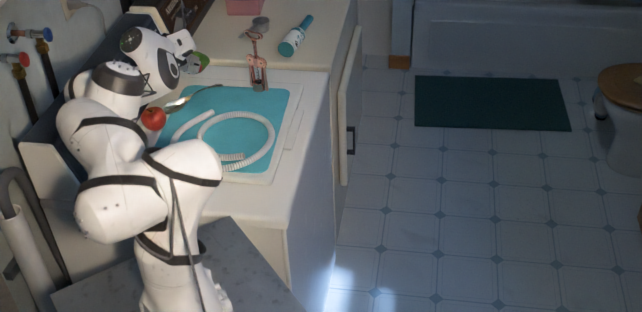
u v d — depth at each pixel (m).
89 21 2.136
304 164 1.855
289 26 2.414
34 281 1.825
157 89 1.767
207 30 2.410
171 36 1.876
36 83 1.875
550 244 2.825
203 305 1.215
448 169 3.210
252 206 1.705
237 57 2.262
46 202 1.755
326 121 2.218
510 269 2.727
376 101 3.658
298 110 1.981
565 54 3.709
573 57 3.713
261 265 1.482
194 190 1.165
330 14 2.474
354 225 2.944
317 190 2.138
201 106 2.003
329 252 2.527
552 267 2.729
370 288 2.674
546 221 2.928
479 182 3.133
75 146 1.239
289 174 1.796
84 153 1.214
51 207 1.763
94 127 1.227
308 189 1.972
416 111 3.547
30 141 1.647
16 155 1.809
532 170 3.186
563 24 3.610
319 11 2.494
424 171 3.204
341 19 2.442
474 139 3.379
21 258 1.769
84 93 1.440
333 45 2.303
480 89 3.697
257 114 1.933
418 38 3.788
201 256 1.265
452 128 3.454
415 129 3.457
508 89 3.688
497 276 2.702
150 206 1.120
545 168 3.195
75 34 2.059
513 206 3.005
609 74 3.002
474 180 3.145
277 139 1.877
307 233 2.011
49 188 1.720
